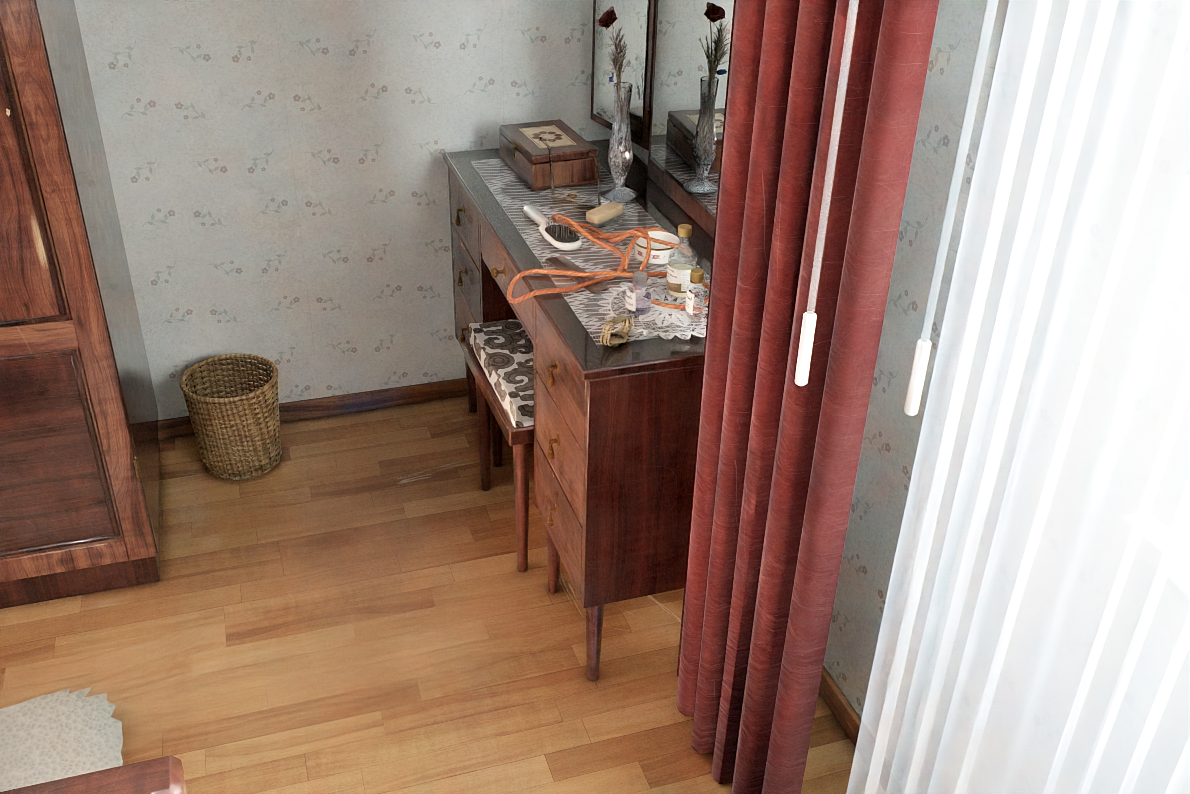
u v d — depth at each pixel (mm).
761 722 1840
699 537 1958
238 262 2827
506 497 2803
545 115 2886
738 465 1768
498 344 2530
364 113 2740
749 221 1569
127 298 2573
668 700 2233
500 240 2325
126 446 2261
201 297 2842
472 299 2747
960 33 1563
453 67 2752
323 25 2610
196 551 2595
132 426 2303
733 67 1559
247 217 2777
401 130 2789
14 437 2181
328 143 2749
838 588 2145
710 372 1798
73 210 2004
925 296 1733
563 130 2682
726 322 1741
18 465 2212
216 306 2866
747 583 1796
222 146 2674
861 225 1293
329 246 2880
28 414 2167
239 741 2119
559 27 2784
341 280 2937
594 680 2272
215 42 2555
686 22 2305
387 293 2996
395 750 2109
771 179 1530
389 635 2372
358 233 2887
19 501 2251
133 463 2285
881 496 1944
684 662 2114
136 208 2683
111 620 2392
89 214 2119
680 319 2024
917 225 1727
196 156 2667
